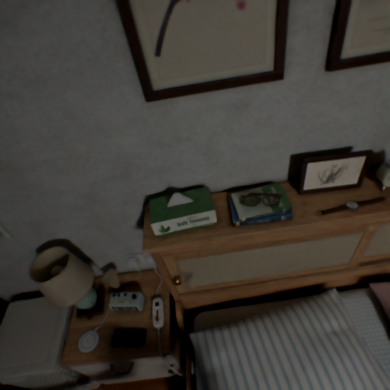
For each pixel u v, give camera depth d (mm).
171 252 956
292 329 1028
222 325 1110
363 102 828
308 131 888
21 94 726
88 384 1443
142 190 1014
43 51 657
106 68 698
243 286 1192
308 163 881
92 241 1208
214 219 919
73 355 1159
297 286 1240
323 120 862
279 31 649
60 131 814
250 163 964
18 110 757
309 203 942
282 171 1004
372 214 875
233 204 960
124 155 896
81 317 1259
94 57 677
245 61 704
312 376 910
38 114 770
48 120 786
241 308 1240
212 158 935
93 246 1235
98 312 1249
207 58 691
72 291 1055
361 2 628
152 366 1274
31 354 1183
